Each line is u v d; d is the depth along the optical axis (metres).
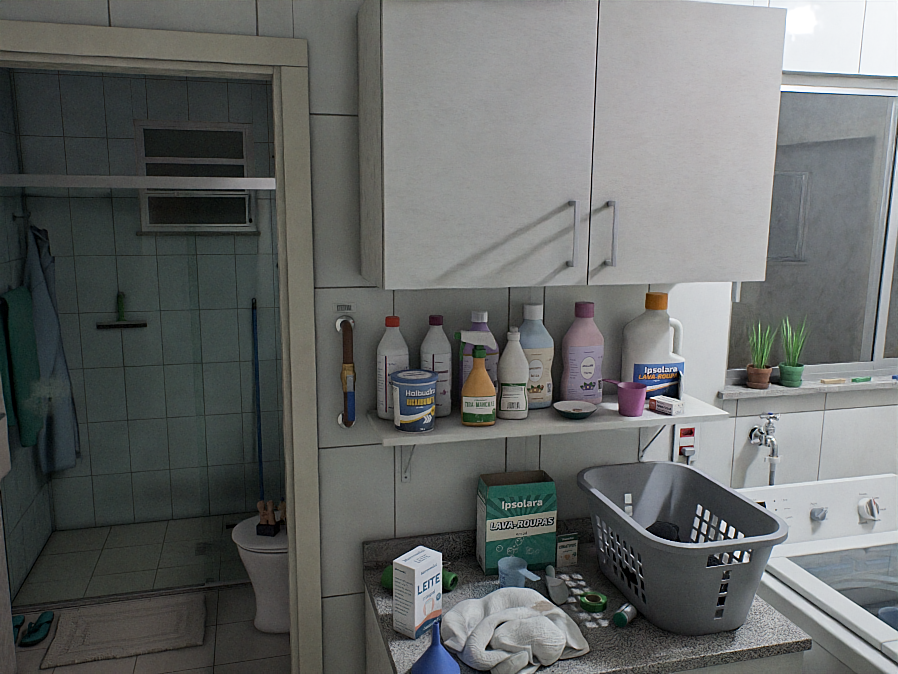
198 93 4.010
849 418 2.306
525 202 1.586
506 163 1.561
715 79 1.649
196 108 4.020
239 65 1.693
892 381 2.300
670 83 1.624
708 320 2.120
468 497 2.023
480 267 1.585
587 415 1.832
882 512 2.202
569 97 1.571
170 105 3.985
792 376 2.210
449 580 1.840
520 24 1.518
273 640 3.183
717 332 2.134
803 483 2.175
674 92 1.630
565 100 1.570
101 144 3.933
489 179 1.557
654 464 2.068
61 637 3.173
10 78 3.778
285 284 1.802
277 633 3.234
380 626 1.726
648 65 1.604
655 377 1.969
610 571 1.894
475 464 2.012
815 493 2.163
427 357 1.823
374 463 1.938
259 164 4.150
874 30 2.095
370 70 1.591
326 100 1.754
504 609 1.708
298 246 1.783
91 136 3.915
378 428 1.758
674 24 1.603
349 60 1.752
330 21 1.727
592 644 1.640
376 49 1.513
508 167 1.563
